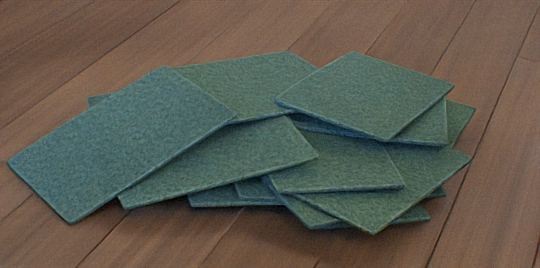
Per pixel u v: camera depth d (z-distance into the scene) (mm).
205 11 1447
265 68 1150
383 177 1012
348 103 1091
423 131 1086
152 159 993
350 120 1057
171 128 1019
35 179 1006
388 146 1081
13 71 1211
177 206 1009
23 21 1335
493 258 1004
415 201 1005
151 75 1084
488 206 1088
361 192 1007
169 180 988
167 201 1015
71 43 1298
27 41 1286
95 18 1375
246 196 996
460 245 1016
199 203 984
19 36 1295
